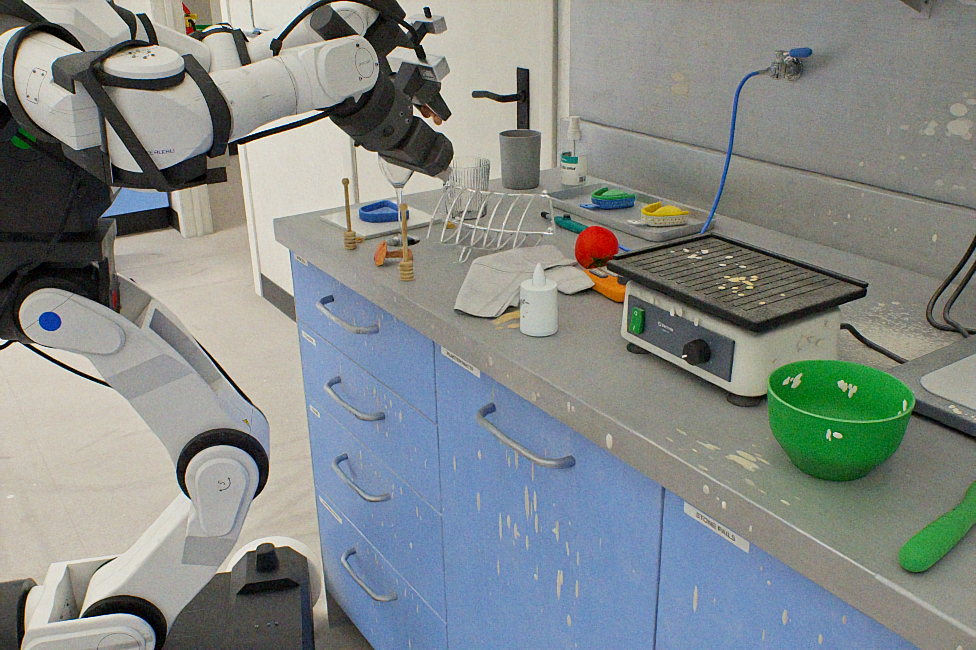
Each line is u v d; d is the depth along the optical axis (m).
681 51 1.628
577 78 1.875
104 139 0.958
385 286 1.320
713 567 0.906
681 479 0.878
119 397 3.027
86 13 1.209
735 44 1.526
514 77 2.062
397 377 1.414
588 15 1.805
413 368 1.361
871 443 0.791
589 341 1.127
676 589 0.963
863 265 1.358
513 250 1.371
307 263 1.615
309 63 1.043
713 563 0.905
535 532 1.176
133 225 4.691
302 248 1.553
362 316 1.471
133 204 4.591
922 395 0.934
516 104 2.079
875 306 1.212
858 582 0.729
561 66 1.916
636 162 1.756
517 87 2.053
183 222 4.583
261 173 3.534
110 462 2.652
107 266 1.385
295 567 1.873
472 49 2.173
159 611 1.588
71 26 1.168
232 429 1.494
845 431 0.785
